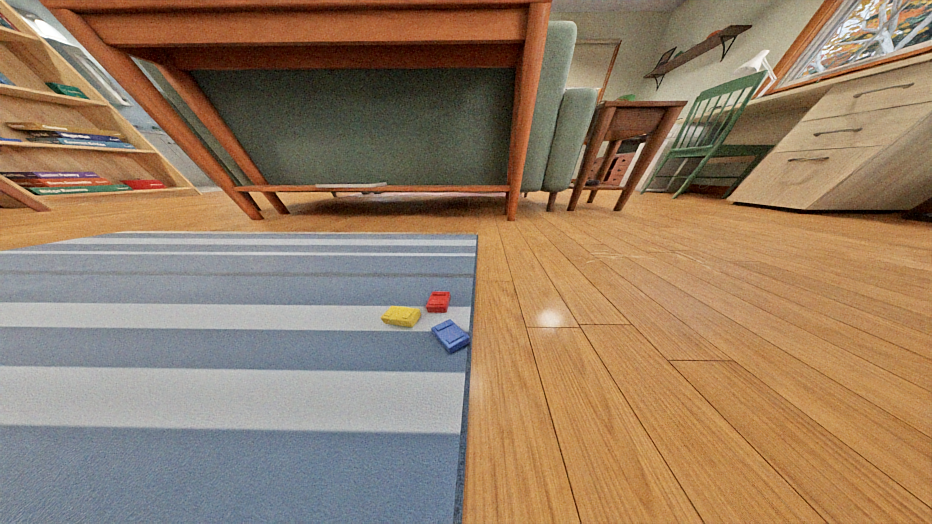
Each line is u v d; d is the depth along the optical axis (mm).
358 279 397
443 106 743
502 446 159
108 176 1555
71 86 1308
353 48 612
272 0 463
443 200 1521
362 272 424
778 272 433
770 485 139
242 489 135
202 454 151
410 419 172
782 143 1087
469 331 268
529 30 490
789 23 1445
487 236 675
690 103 2128
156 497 131
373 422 170
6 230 749
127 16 492
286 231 725
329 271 429
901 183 912
